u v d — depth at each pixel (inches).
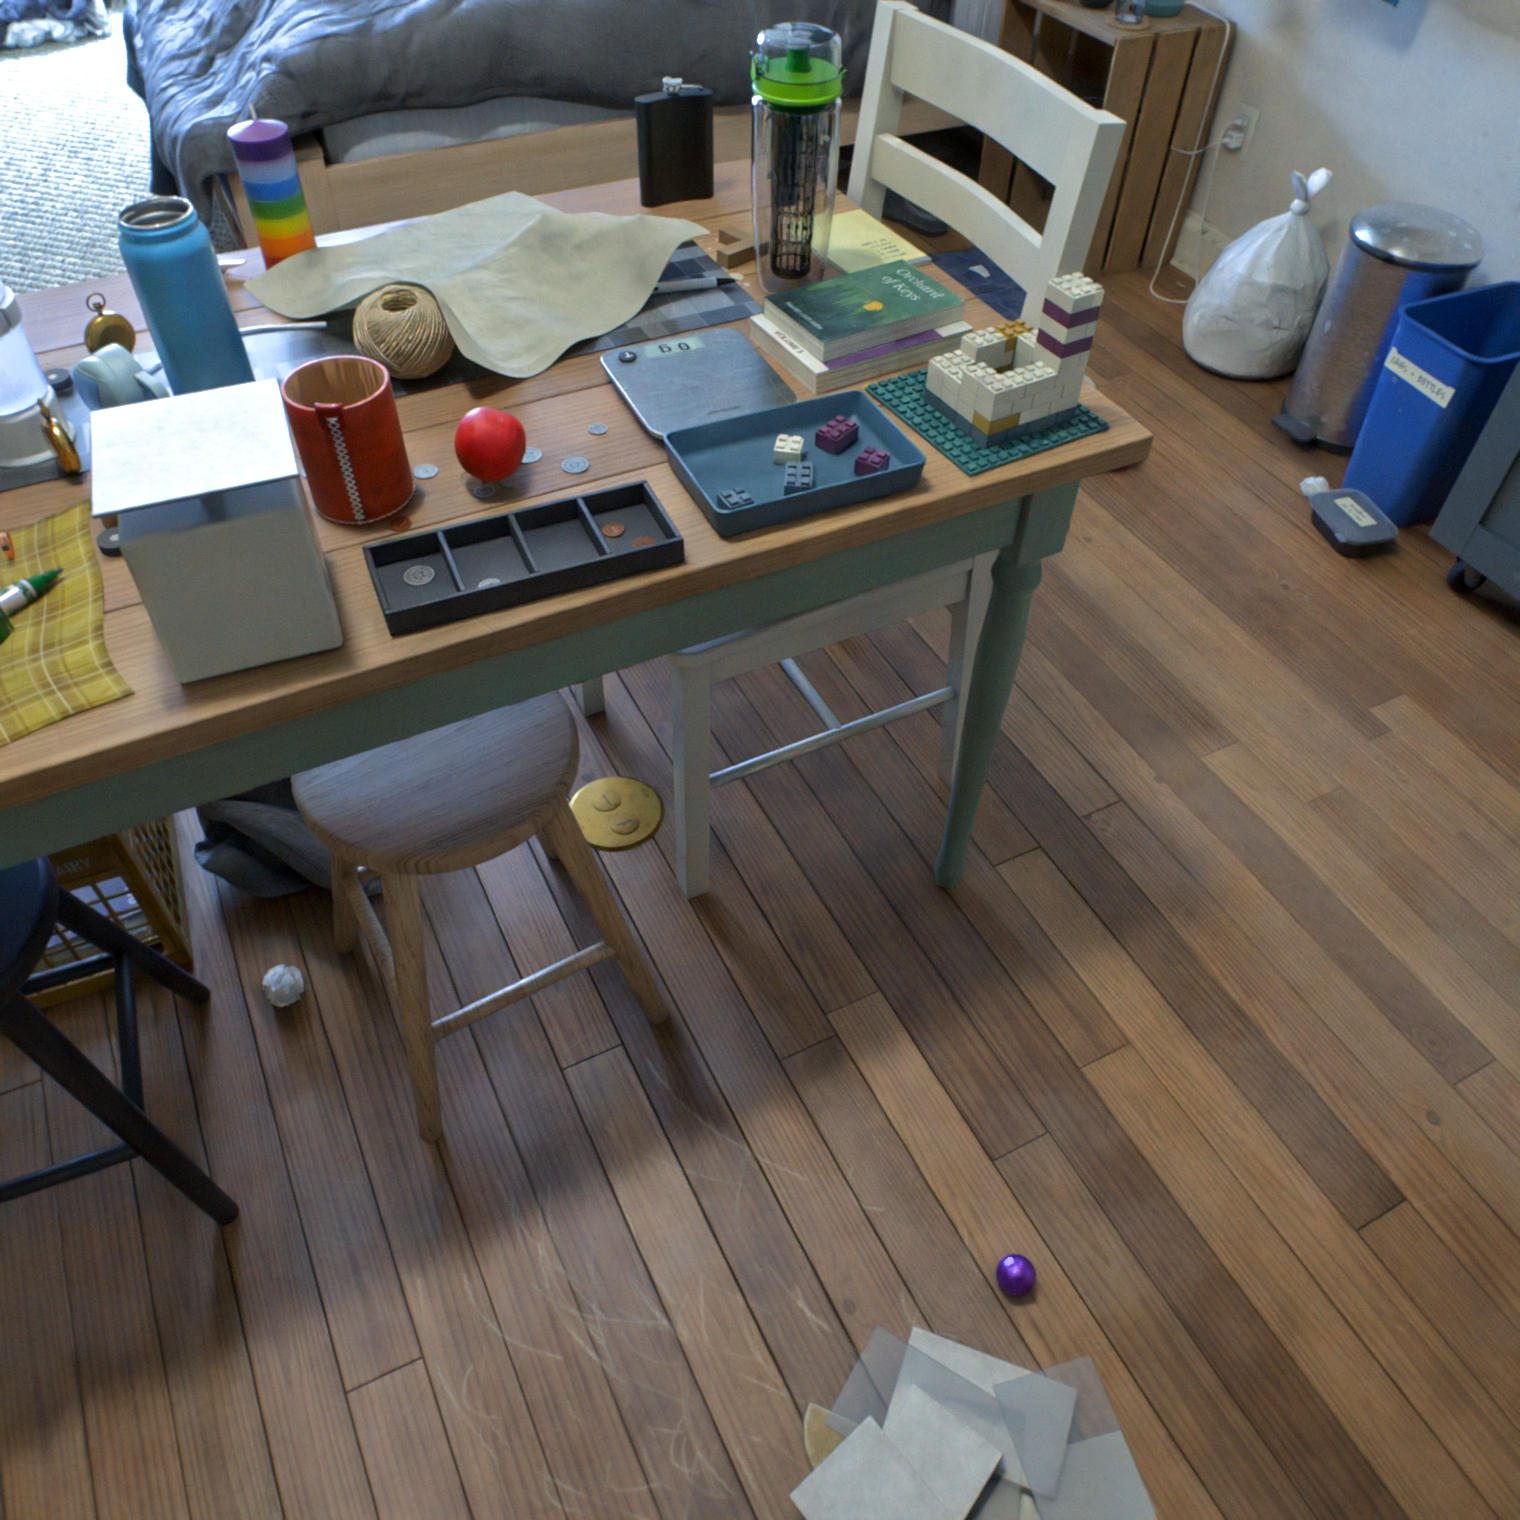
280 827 61.44
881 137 54.95
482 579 37.04
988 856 67.13
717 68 102.40
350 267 51.27
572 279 49.43
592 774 70.53
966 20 113.19
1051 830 68.53
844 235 54.08
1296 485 92.75
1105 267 115.33
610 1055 58.22
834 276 51.79
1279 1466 46.62
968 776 58.50
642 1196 53.52
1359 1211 53.75
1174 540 87.51
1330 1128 56.48
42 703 33.06
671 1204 53.31
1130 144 108.89
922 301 46.82
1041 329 41.85
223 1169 53.76
